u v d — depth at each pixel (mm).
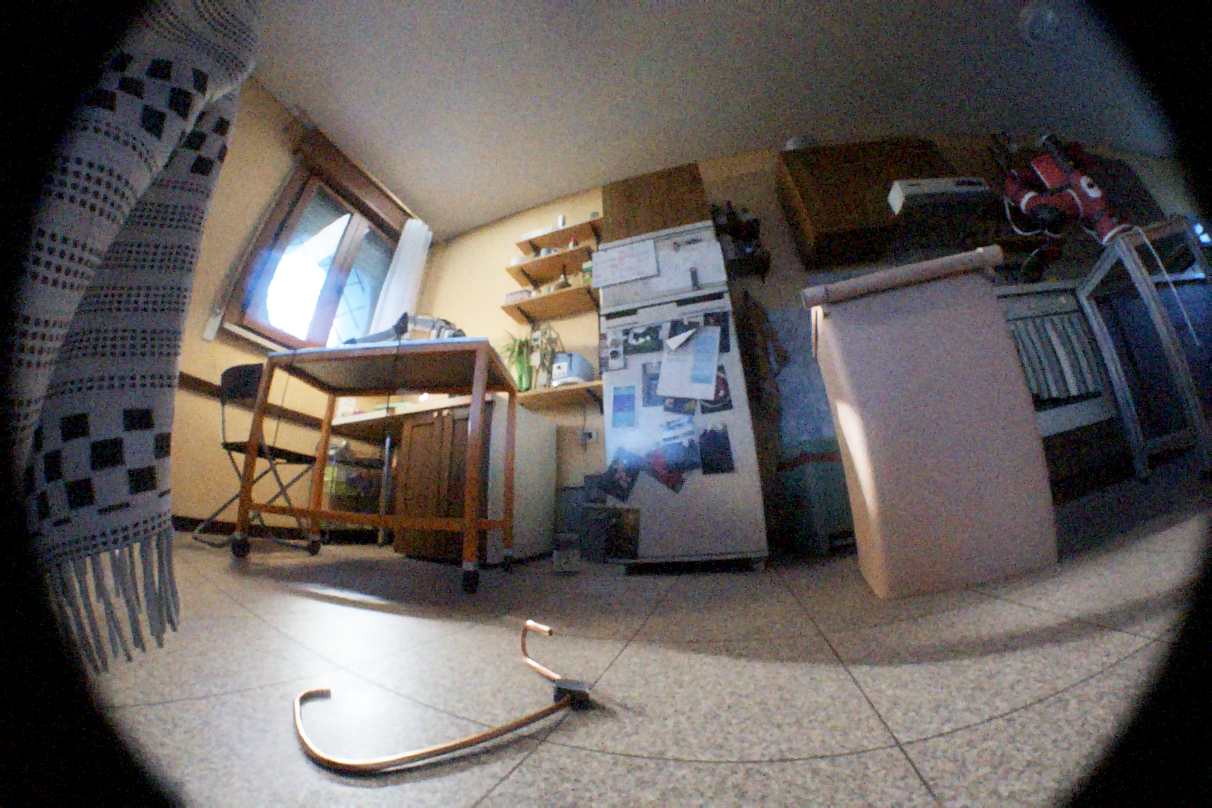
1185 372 322
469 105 1914
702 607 696
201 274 1187
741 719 266
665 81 1865
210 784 76
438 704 293
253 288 1499
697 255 1462
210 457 1197
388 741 208
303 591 637
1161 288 673
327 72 1434
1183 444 330
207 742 110
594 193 2664
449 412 1595
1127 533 305
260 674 245
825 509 1158
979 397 532
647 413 1312
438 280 2916
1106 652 122
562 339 2289
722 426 1214
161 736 84
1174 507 256
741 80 1830
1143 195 903
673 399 1296
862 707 236
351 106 1709
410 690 313
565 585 1007
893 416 615
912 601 477
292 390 1727
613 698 334
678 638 523
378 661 374
